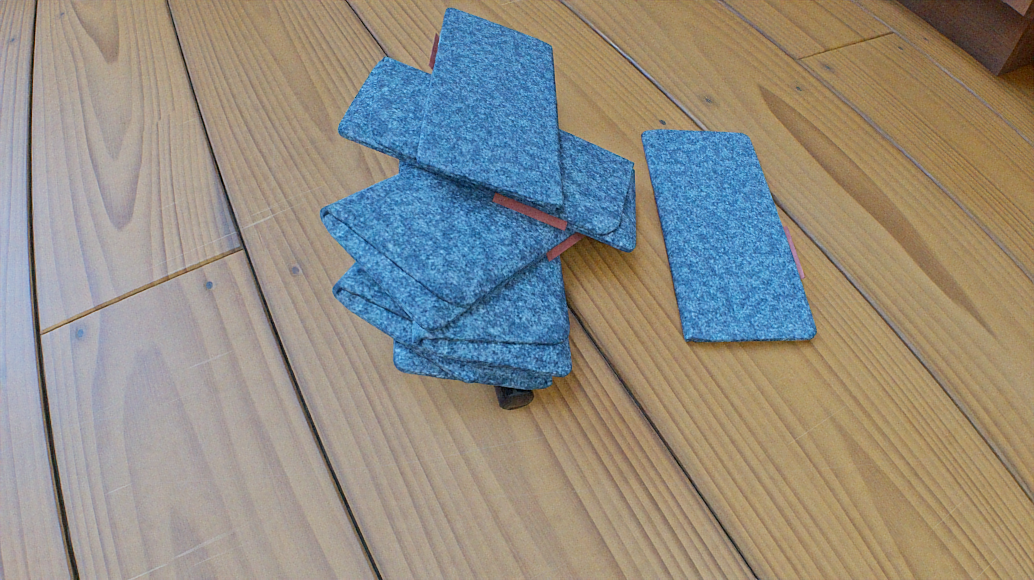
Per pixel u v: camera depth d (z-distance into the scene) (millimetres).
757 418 318
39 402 312
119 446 301
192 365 328
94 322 342
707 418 318
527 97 365
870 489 296
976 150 448
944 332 350
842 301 361
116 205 393
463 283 285
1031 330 352
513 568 276
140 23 521
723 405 322
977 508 288
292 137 429
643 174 414
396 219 292
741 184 399
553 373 294
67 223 384
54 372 322
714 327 338
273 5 529
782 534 284
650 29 513
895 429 314
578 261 372
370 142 312
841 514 289
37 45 510
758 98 465
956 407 321
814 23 536
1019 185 428
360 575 272
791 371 334
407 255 282
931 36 544
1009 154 449
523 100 361
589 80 469
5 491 282
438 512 290
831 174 421
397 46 490
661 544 282
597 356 337
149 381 322
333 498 292
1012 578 266
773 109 459
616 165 374
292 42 495
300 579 270
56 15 540
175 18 523
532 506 292
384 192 300
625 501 294
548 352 296
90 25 524
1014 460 302
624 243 341
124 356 330
